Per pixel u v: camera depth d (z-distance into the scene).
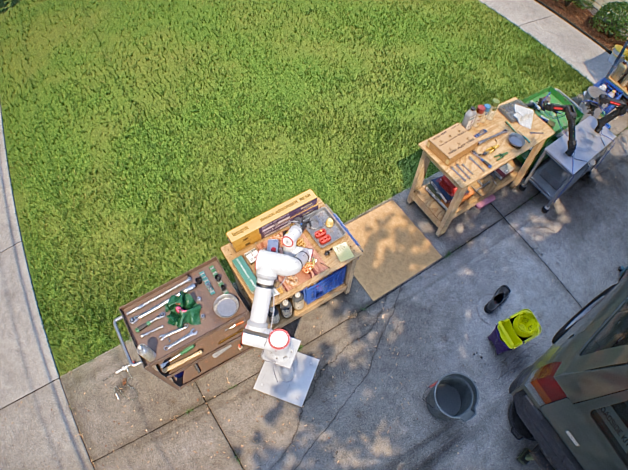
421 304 3.322
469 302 3.324
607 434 1.711
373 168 4.031
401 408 2.908
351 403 2.933
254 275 2.708
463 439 2.776
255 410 2.906
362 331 3.213
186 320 2.403
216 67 4.824
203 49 5.002
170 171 3.998
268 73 4.751
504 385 2.968
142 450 2.731
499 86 4.654
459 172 3.017
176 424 2.839
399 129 4.239
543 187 3.660
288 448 2.770
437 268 3.484
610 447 1.680
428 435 2.802
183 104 4.464
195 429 2.826
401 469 2.684
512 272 3.458
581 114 3.610
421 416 2.874
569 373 1.838
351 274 3.064
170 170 3.989
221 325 2.371
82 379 2.980
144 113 4.453
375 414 2.890
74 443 2.723
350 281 3.177
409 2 5.695
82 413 2.844
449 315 3.271
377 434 2.816
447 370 3.044
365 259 3.523
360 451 2.756
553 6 5.911
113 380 2.988
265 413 2.896
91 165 4.079
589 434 1.799
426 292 3.374
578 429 1.873
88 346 3.086
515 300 3.325
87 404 2.882
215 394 2.961
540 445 2.235
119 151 4.163
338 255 2.777
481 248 3.580
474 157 3.095
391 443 2.781
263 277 2.237
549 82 4.800
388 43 5.081
